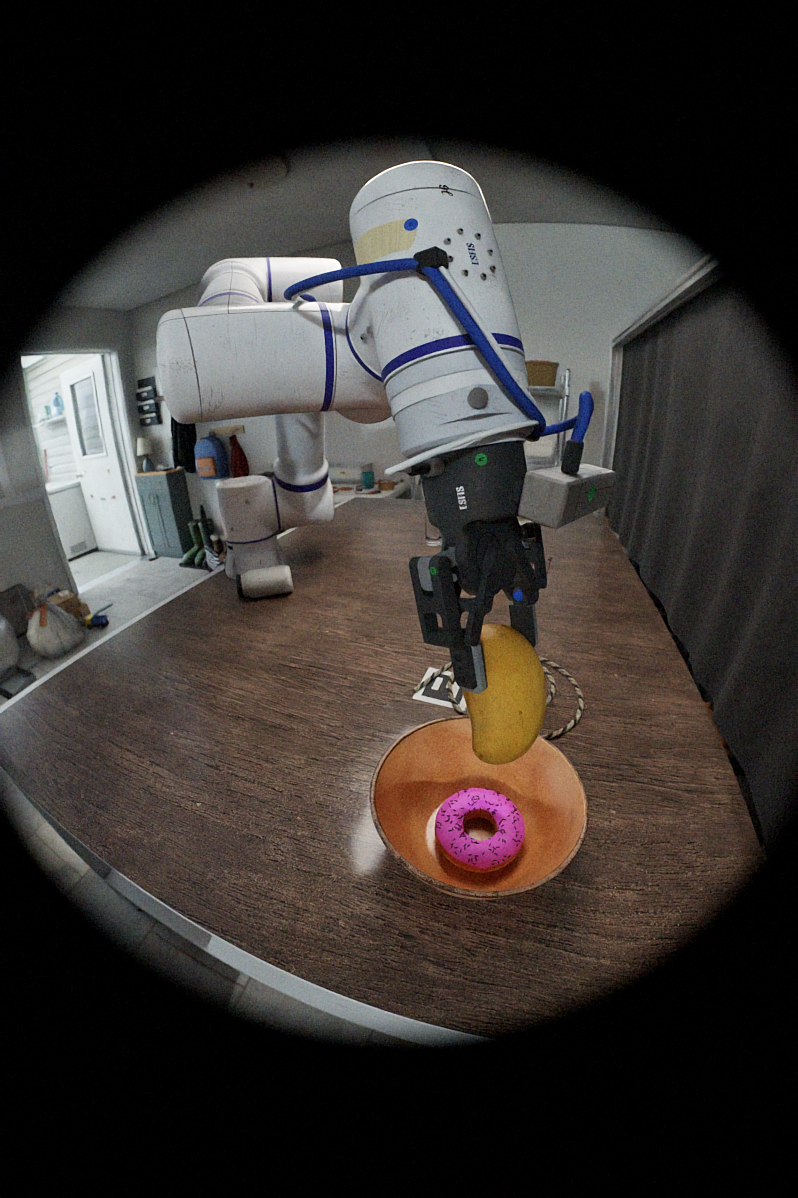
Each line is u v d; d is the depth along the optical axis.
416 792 0.451
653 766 0.483
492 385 0.204
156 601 2.677
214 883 0.355
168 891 0.338
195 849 0.391
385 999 0.258
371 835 0.424
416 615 0.909
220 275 0.502
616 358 1.406
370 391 0.318
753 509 0.493
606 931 0.297
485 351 0.185
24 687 1.690
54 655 1.955
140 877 0.346
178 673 0.709
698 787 0.437
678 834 0.381
